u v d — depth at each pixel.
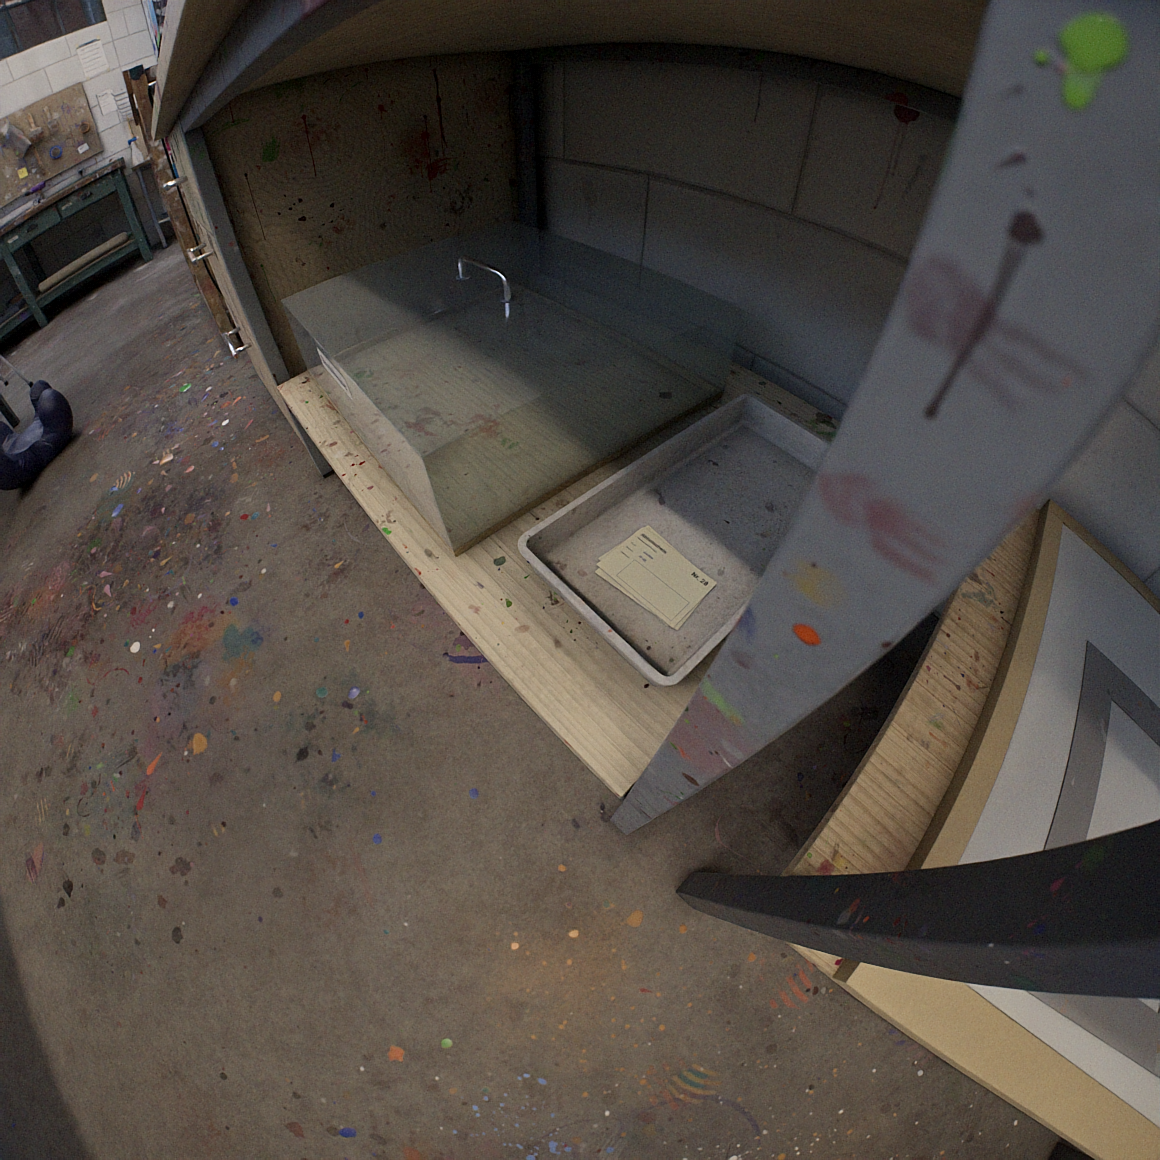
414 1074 0.355
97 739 0.554
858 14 0.137
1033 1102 0.117
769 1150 0.289
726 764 0.167
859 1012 0.400
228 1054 0.316
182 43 0.105
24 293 1.712
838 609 0.083
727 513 0.553
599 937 0.482
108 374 1.311
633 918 0.497
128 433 1.055
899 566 0.068
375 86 0.506
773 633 0.103
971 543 0.056
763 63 0.387
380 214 0.679
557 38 0.432
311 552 0.811
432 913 0.488
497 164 0.755
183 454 0.984
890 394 0.054
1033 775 0.282
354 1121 0.297
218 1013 0.351
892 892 0.155
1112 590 0.394
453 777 0.597
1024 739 0.301
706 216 0.655
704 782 0.198
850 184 0.470
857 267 0.539
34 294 1.993
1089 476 0.431
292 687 0.657
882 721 0.648
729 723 0.145
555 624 0.467
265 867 0.494
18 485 0.870
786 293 0.646
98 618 0.694
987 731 0.307
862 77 0.328
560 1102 0.347
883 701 0.667
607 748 0.396
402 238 0.740
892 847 0.279
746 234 0.629
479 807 0.575
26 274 1.936
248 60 0.123
